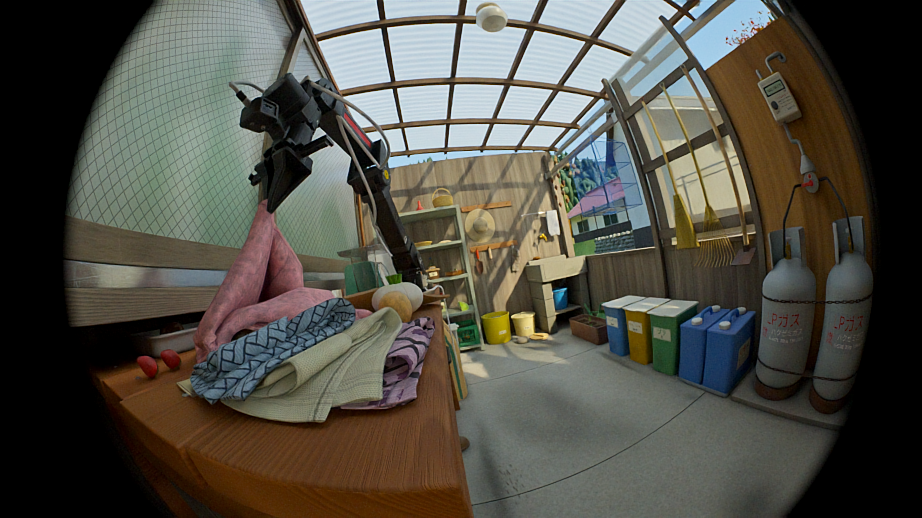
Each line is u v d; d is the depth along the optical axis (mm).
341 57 1263
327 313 194
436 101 2076
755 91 458
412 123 2272
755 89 452
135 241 114
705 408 669
